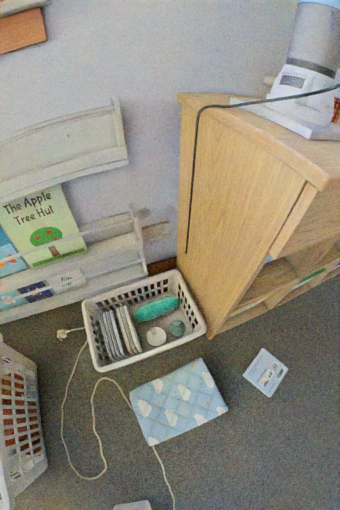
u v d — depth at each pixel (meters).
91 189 0.525
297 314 0.877
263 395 0.673
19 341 0.760
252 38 0.300
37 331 0.798
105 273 0.844
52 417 0.593
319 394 0.653
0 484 0.234
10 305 0.705
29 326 0.808
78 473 0.475
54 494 0.408
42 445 0.503
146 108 0.400
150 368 0.741
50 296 0.762
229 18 0.253
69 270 0.616
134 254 0.817
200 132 0.373
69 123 0.352
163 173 0.575
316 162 0.167
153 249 0.856
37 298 0.740
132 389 0.689
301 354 0.763
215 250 0.498
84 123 0.367
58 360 0.732
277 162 0.222
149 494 0.455
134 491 0.459
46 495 0.398
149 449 0.559
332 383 0.673
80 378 0.698
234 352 0.782
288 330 0.832
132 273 0.848
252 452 0.545
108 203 0.588
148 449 0.559
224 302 0.536
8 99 0.256
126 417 0.625
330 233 0.307
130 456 0.539
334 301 0.914
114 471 0.499
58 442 0.538
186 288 0.766
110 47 0.260
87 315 0.700
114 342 0.695
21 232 0.499
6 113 0.275
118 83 0.330
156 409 0.604
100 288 0.768
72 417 0.604
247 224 0.334
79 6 0.171
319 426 0.574
